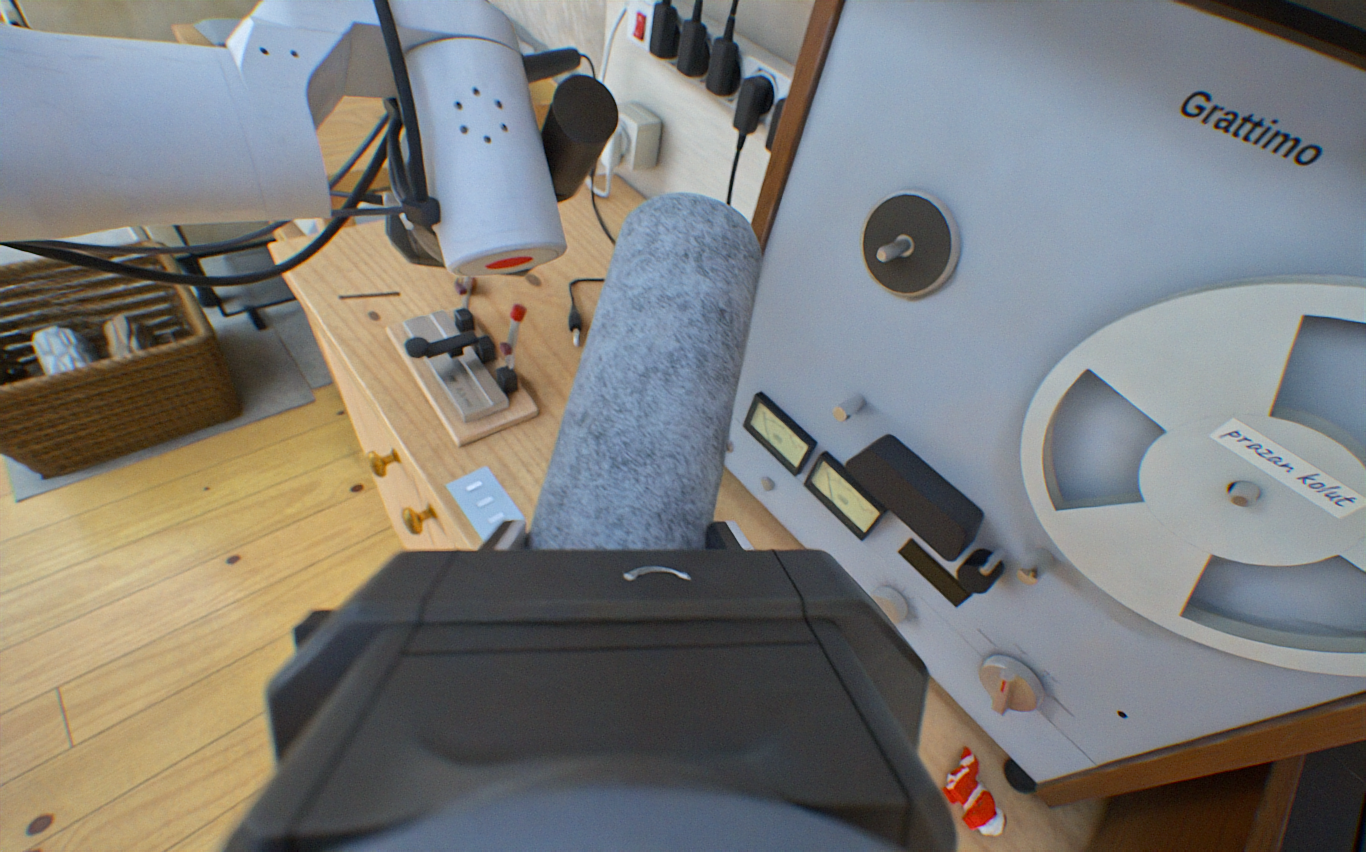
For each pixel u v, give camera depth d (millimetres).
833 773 69
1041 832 427
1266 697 296
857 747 73
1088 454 311
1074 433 312
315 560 1212
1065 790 411
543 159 302
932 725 462
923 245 325
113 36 1149
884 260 323
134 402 1205
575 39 896
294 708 98
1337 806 340
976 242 309
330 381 1509
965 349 339
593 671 86
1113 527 297
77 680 1010
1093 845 418
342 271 675
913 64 297
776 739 73
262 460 1336
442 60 270
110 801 919
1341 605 258
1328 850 323
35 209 206
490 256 290
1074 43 247
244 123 226
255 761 981
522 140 288
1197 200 238
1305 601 267
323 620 114
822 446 463
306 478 1327
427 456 536
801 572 115
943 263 321
